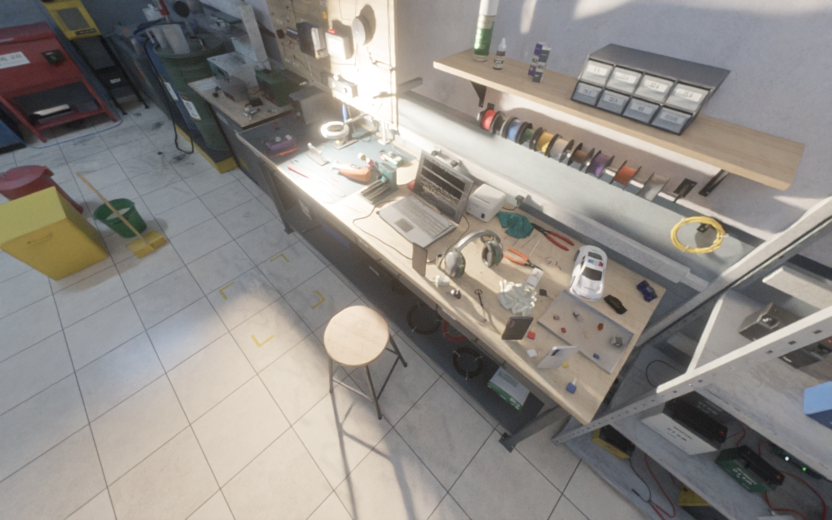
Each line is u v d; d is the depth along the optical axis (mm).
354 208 1508
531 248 1340
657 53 862
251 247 2549
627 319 1117
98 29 3495
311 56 1504
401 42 1477
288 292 2265
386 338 1367
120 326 2083
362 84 1478
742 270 968
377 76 1374
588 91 870
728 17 740
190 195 2985
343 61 1486
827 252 836
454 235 1390
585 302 1164
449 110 1493
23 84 3251
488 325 1101
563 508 1471
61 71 3382
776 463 1105
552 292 1192
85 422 1706
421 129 1703
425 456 1606
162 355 1953
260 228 2694
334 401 1779
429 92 1521
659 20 825
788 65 716
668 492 1416
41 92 3729
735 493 1049
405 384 1841
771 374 854
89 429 1684
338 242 2322
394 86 1332
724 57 779
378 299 1997
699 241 1038
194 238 2614
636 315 1128
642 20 848
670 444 1142
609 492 1511
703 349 901
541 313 1133
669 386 911
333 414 1734
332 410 1748
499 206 1441
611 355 1028
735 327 947
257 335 2043
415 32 1391
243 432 1676
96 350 1974
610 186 1148
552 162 1260
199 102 2837
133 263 2437
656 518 1357
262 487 1521
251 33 2232
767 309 883
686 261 1101
